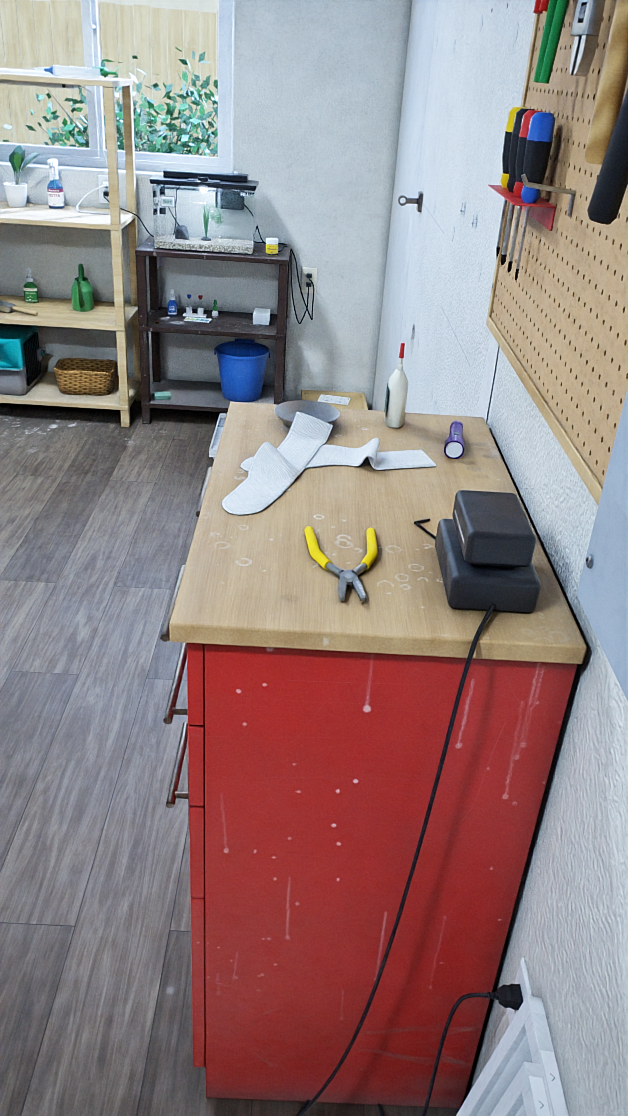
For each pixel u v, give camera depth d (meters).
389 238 3.788
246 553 1.067
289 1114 1.387
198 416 4.026
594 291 0.949
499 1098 1.098
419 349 2.562
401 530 1.146
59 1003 1.524
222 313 3.949
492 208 1.623
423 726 1.013
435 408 2.177
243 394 3.908
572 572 1.035
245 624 0.934
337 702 0.997
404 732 1.018
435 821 1.090
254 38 3.458
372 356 4.093
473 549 0.954
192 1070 1.438
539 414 1.219
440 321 2.185
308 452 1.336
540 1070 0.982
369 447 1.320
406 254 3.044
